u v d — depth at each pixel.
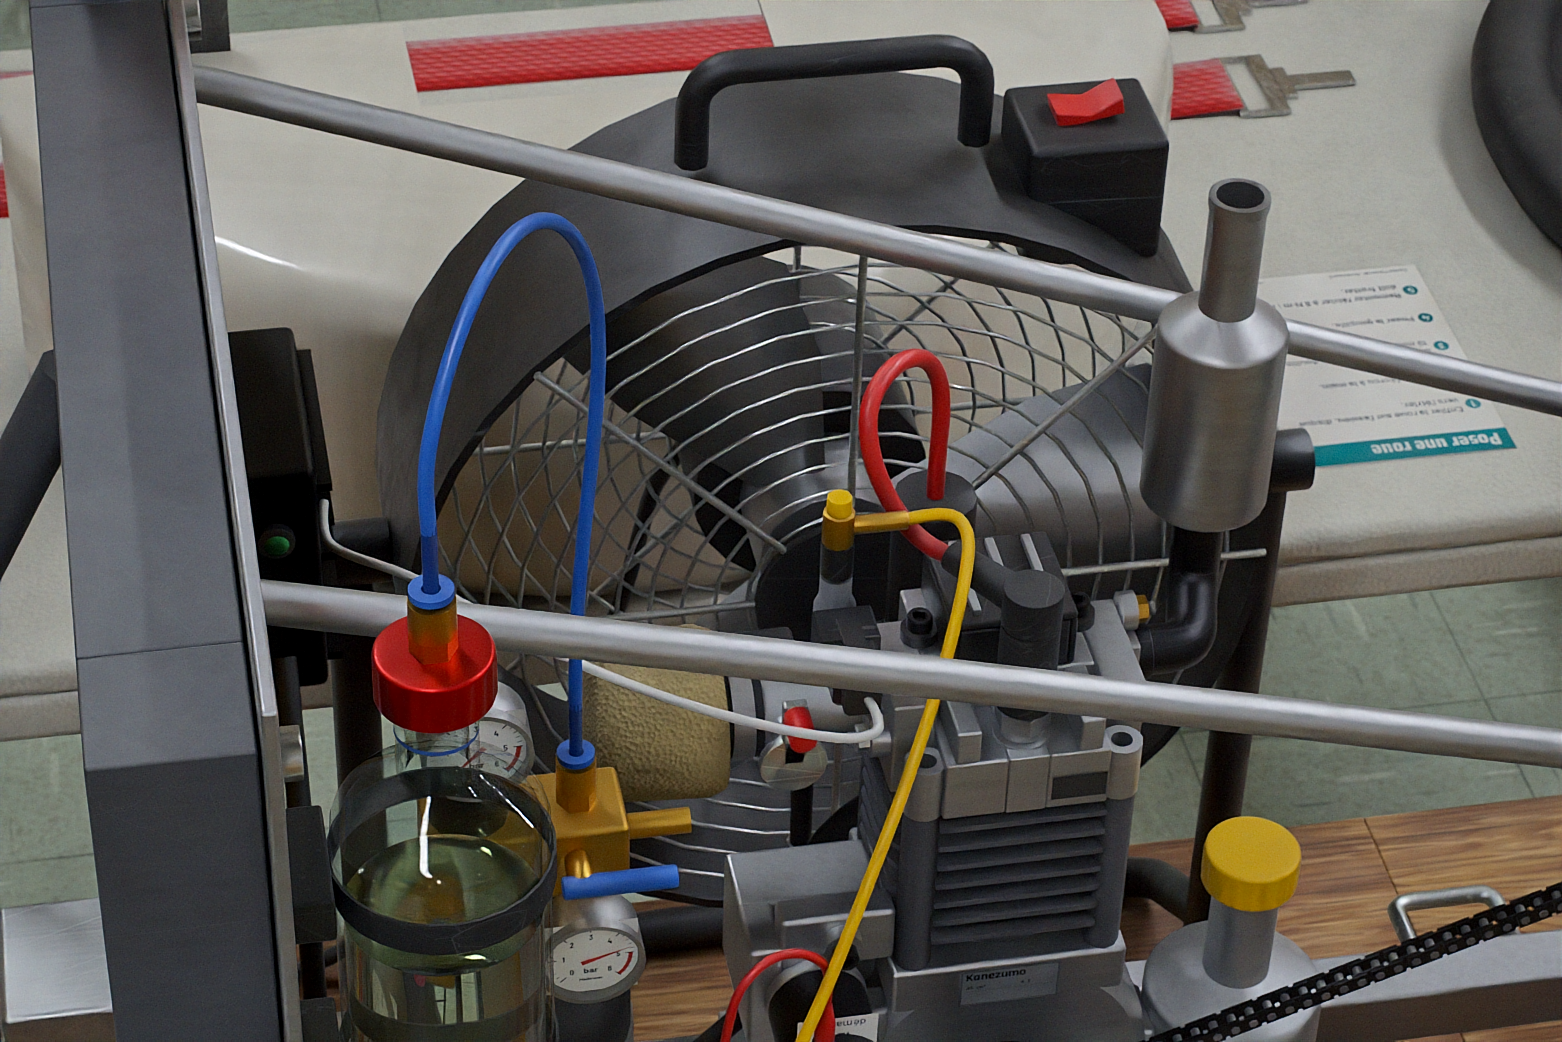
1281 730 1.061
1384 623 2.778
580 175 1.176
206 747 0.871
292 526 1.182
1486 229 1.869
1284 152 1.919
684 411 1.294
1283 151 1.920
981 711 1.196
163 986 0.912
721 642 1.000
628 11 2.009
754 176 1.287
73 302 1.007
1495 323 1.807
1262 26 2.015
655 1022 1.598
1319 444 1.727
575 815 1.101
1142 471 1.221
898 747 1.187
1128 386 1.397
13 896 2.519
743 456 1.368
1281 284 1.826
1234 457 1.194
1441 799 2.630
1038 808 1.194
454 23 1.995
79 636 0.900
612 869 1.107
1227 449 1.191
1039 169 1.294
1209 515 1.208
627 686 1.148
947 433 1.216
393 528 1.356
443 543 1.597
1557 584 2.818
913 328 1.580
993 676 1.028
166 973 0.910
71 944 1.276
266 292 1.544
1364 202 1.885
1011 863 1.208
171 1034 0.923
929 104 1.331
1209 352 1.172
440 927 0.926
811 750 1.178
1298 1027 1.274
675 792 1.186
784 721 1.165
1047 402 1.393
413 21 1.996
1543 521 1.699
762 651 1.003
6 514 1.250
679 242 1.271
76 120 1.076
